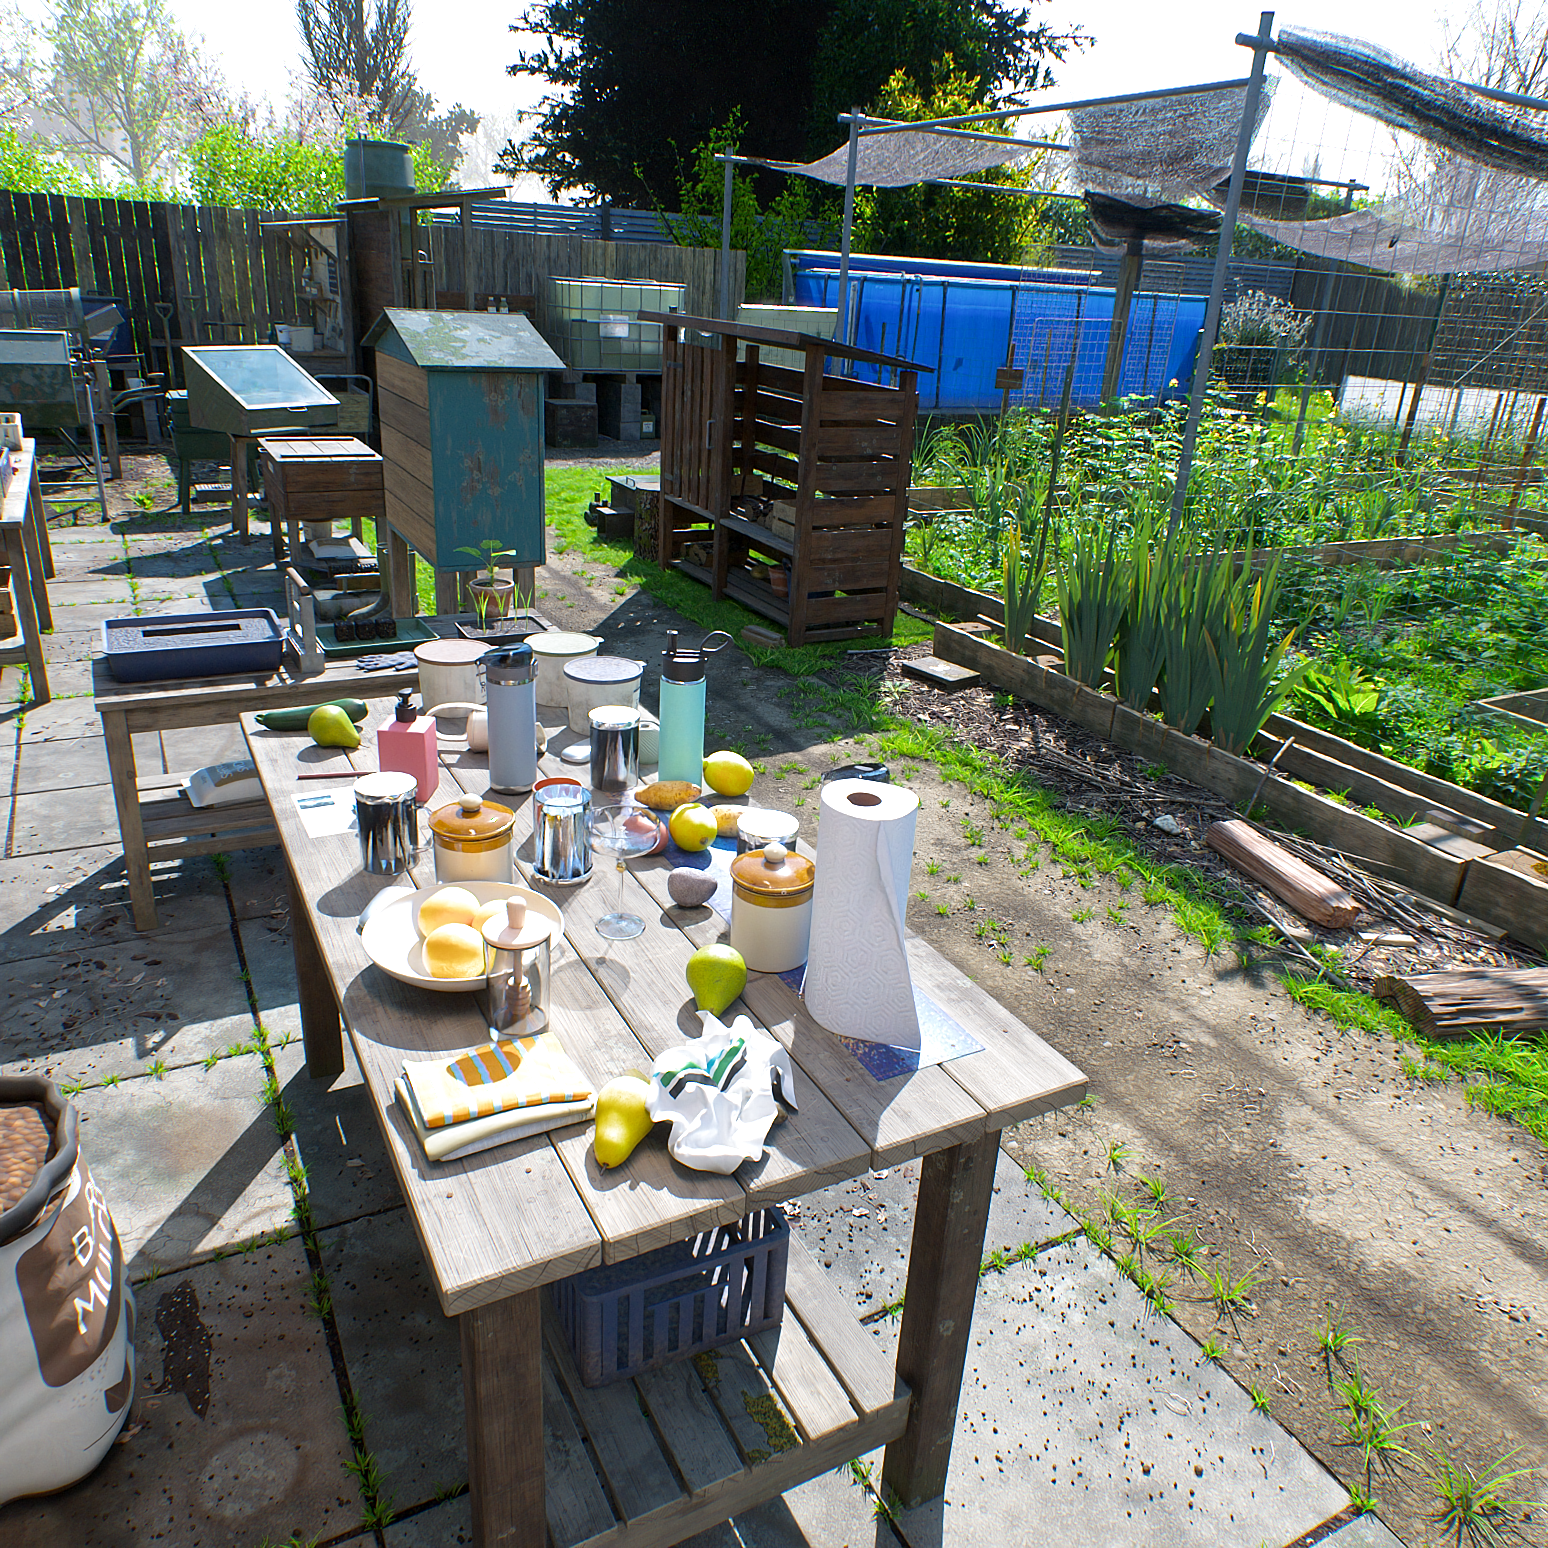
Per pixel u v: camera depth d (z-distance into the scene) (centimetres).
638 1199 118.5
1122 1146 249.4
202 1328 193.8
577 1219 115.5
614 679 228.3
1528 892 335.6
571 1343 164.1
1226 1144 251.6
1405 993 298.6
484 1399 124.5
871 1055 142.4
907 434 549.5
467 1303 108.3
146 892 300.8
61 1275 161.0
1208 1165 245.4
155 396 865.4
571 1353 164.7
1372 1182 243.4
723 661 543.0
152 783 329.4
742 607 621.0
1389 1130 259.0
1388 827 372.4
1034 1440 184.0
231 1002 277.7
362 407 932.0
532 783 206.4
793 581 553.0
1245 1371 198.6
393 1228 216.5
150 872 332.3
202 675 299.3
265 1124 240.1
